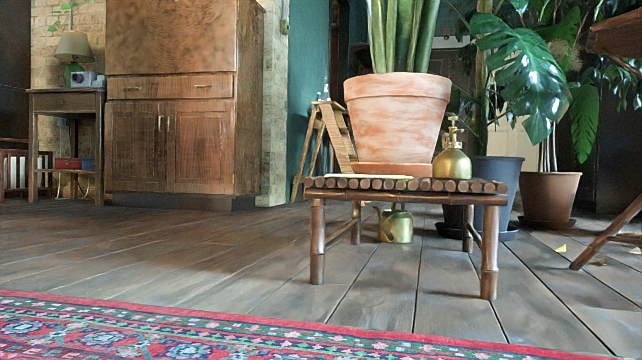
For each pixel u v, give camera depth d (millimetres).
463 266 1267
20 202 2874
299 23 3472
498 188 918
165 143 2610
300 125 3580
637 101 1869
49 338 665
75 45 2947
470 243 1483
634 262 1383
